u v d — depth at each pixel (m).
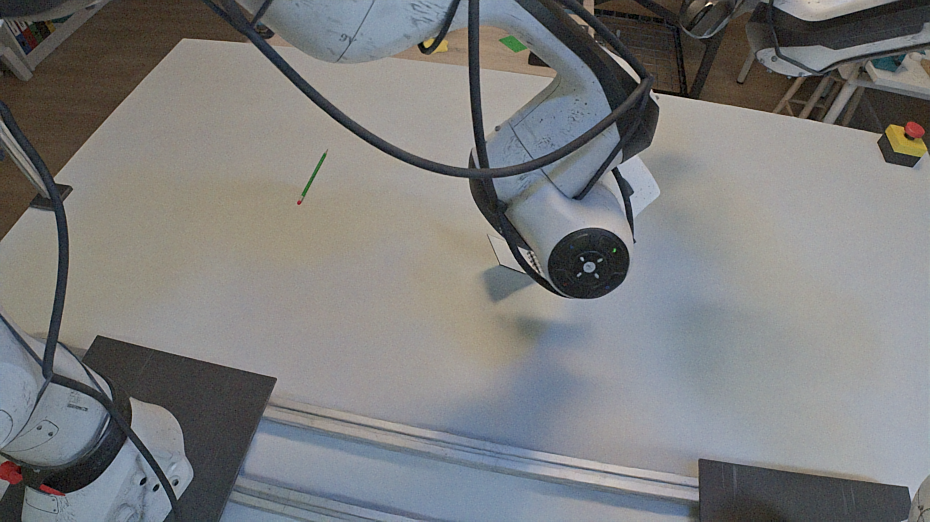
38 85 2.499
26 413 0.333
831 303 0.813
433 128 1.049
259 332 0.765
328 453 0.662
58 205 0.360
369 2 0.310
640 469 0.627
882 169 1.016
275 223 0.893
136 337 0.754
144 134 1.032
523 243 0.480
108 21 2.881
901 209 0.948
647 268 0.850
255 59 1.195
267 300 0.799
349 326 0.775
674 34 2.711
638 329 0.781
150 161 0.983
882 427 0.686
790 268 0.855
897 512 0.582
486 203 0.466
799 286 0.833
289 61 1.190
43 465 0.459
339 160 0.989
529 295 0.814
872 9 0.377
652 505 0.629
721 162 1.009
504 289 0.820
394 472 0.650
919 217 0.936
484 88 1.134
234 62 1.188
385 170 0.974
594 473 0.629
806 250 0.879
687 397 0.716
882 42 0.394
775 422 0.693
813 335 0.777
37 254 0.842
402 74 1.161
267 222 0.894
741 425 0.691
